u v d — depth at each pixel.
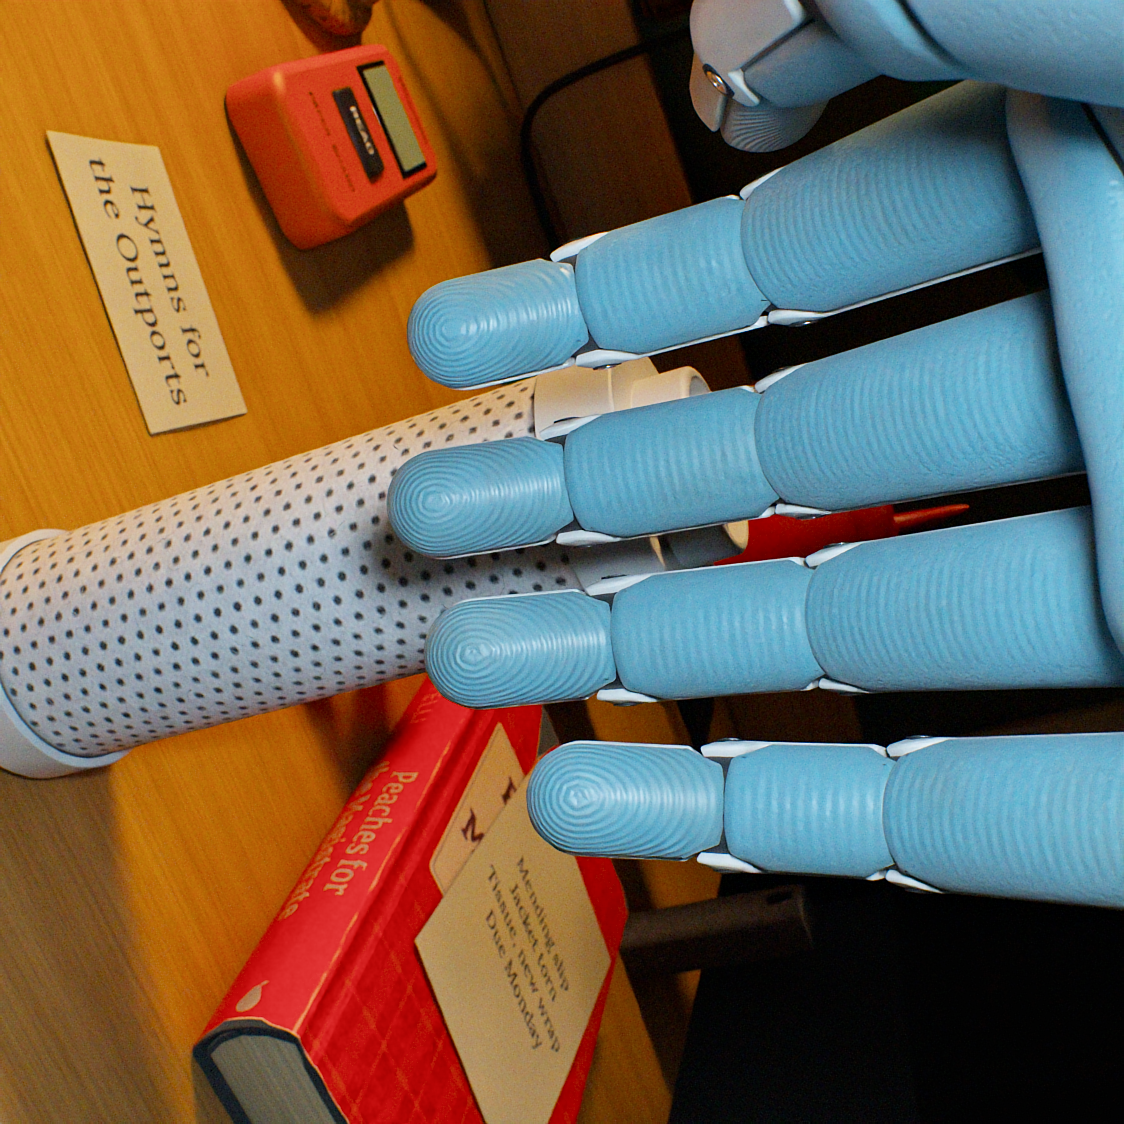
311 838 0.376
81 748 0.261
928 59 0.079
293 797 0.373
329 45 0.548
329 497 0.228
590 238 0.149
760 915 0.570
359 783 0.406
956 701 0.923
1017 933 2.656
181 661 0.239
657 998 0.622
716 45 0.116
